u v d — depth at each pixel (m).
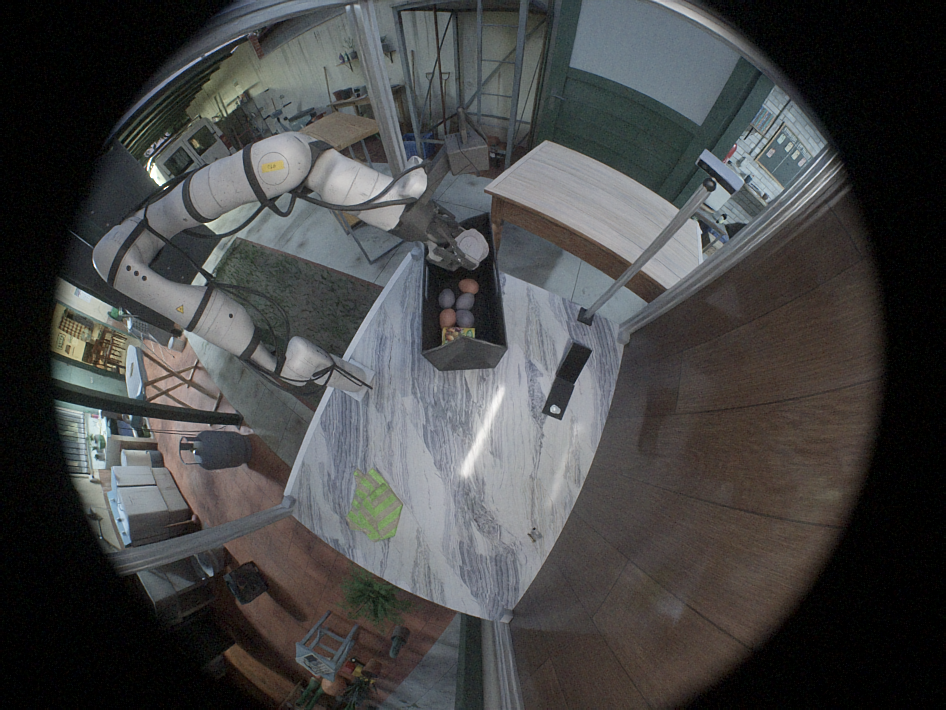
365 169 0.212
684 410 0.355
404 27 0.994
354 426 0.682
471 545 0.563
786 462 0.099
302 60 1.258
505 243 1.757
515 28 0.895
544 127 1.273
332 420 0.687
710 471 0.227
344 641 0.642
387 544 0.560
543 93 1.549
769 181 0.774
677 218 0.298
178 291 0.164
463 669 0.347
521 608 0.445
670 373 0.446
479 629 0.589
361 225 1.871
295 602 0.849
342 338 1.527
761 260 0.206
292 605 0.831
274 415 1.352
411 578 0.520
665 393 0.439
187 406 1.119
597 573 0.325
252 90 1.554
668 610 0.129
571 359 0.697
